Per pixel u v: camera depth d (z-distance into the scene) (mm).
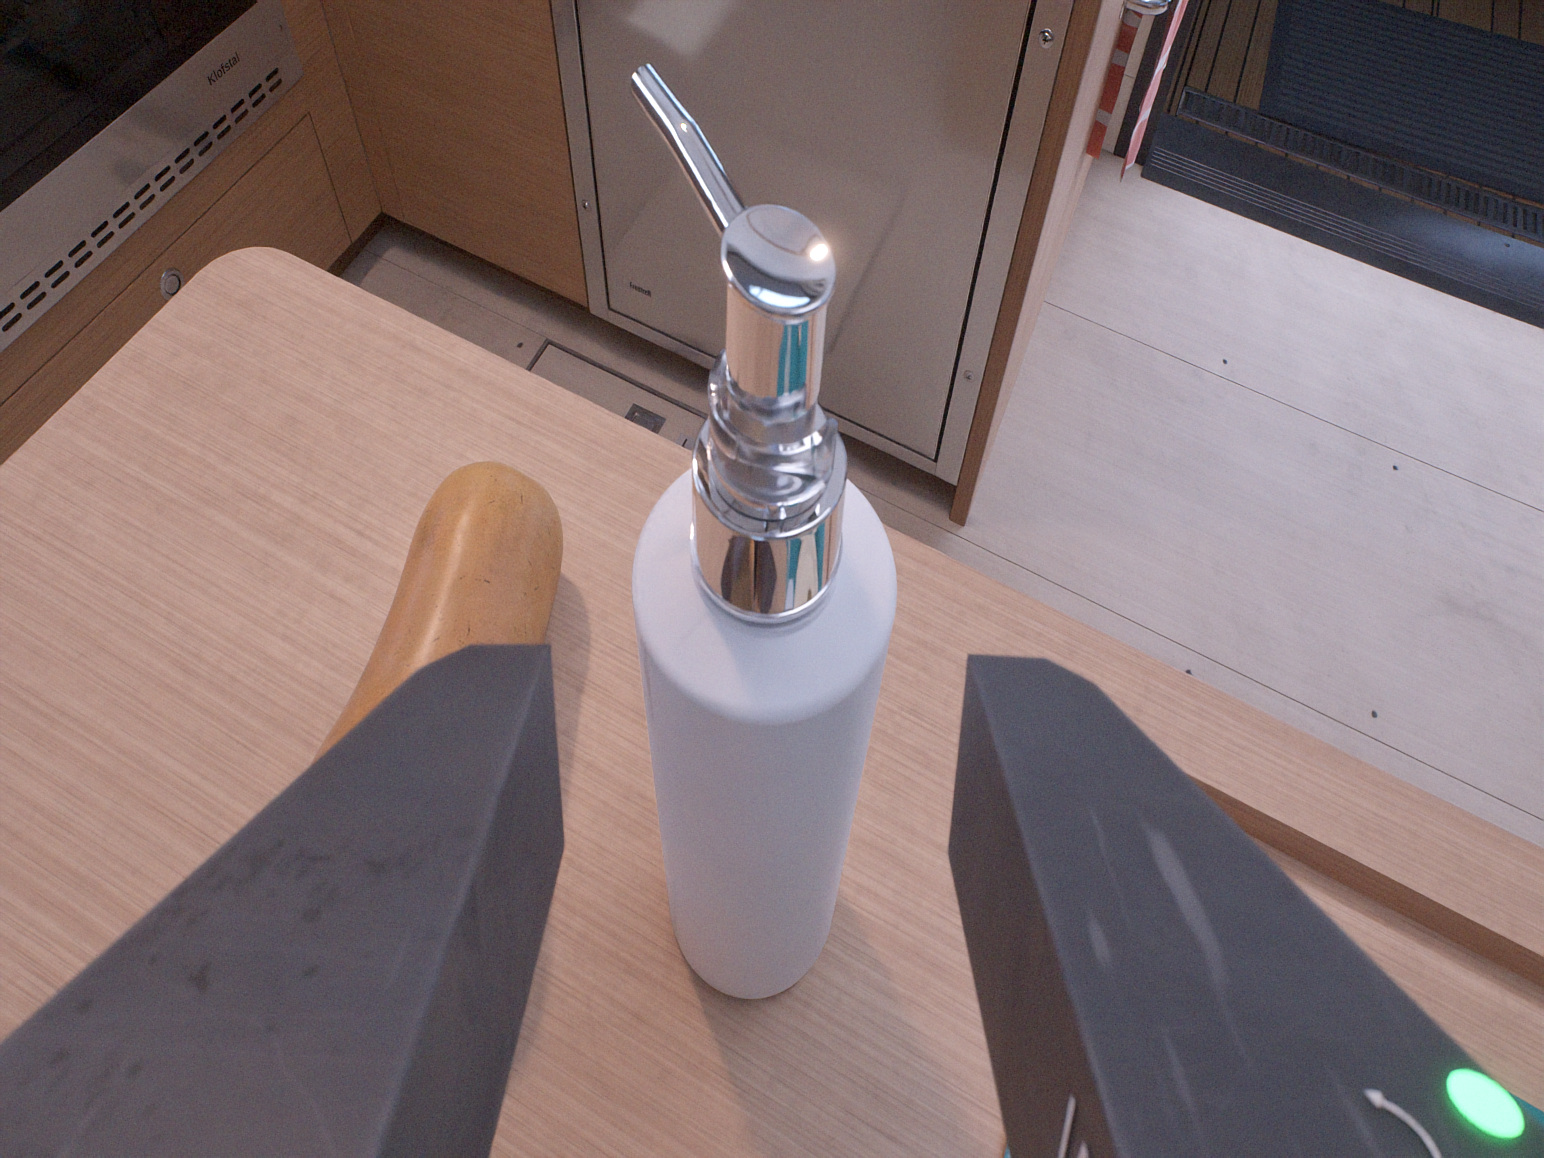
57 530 355
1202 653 1266
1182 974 82
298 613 344
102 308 1111
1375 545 1364
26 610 339
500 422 389
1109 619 1283
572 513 370
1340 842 323
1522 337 1578
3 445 1056
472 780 99
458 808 96
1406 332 1571
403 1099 72
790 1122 275
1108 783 102
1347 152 1811
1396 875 319
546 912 120
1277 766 335
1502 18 2025
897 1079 282
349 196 1410
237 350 401
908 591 361
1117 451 1421
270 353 401
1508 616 1318
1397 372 1528
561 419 392
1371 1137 71
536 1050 281
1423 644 1290
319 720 325
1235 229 1671
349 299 417
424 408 391
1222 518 1372
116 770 314
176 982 78
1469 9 2036
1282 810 328
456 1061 84
